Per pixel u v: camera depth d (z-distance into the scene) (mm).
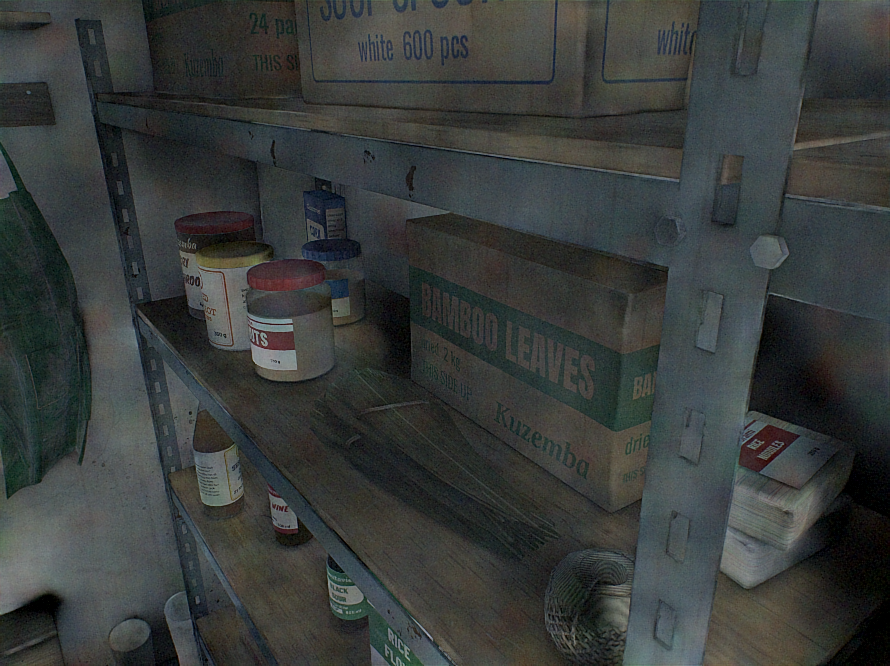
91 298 1676
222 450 1224
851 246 210
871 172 204
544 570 588
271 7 765
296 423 839
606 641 454
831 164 213
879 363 639
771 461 568
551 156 311
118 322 1731
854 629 523
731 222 278
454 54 475
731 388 254
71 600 1876
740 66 250
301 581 1117
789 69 211
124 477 1861
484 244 738
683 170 250
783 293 232
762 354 735
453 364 847
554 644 492
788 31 209
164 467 1386
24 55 1454
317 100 624
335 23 572
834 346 670
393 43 520
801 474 549
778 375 725
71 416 1697
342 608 988
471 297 780
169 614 1944
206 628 1545
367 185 448
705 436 269
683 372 270
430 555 608
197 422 1217
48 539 1789
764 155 224
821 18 612
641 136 299
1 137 1473
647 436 655
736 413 255
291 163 539
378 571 593
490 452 770
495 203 345
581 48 394
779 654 501
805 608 542
